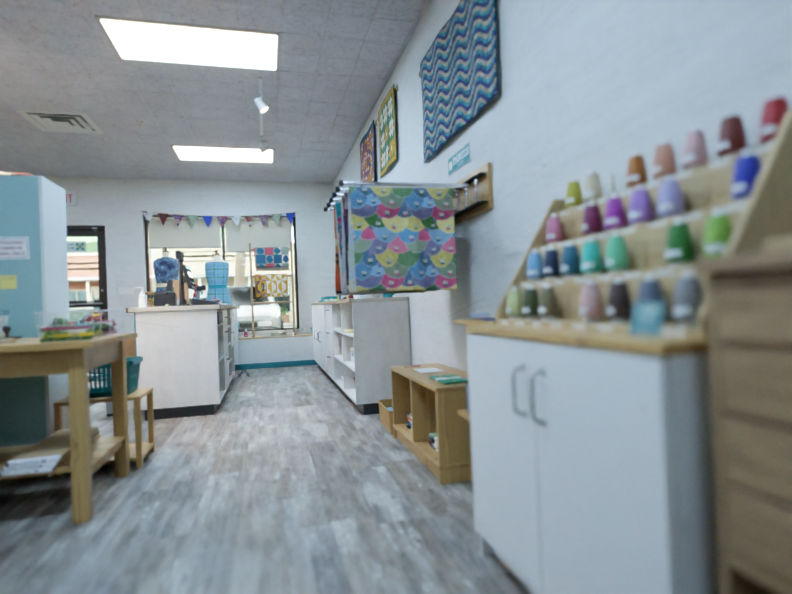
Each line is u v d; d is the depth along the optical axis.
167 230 7.506
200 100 4.702
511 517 1.447
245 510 2.168
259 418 3.973
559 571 1.212
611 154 1.646
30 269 2.705
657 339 0.935
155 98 4.619
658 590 0.900
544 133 2.028
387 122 4.388
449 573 1.603
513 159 2.285
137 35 3.545
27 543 1.934
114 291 7.251
